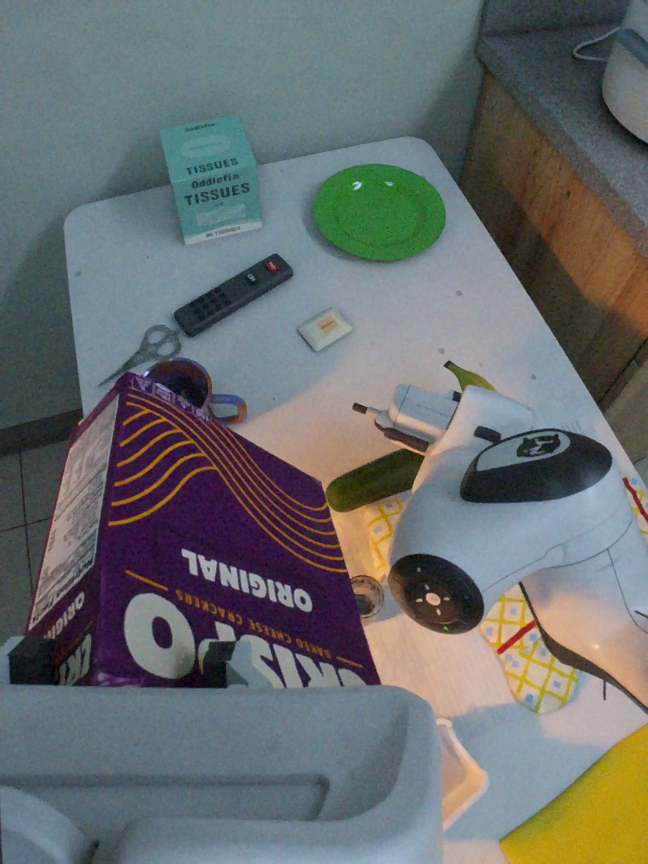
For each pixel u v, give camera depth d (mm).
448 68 1035
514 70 931
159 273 870
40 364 1249
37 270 1053
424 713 150
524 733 553
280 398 763
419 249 897
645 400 998
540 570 413
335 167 1020
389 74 1003
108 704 156
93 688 164
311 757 137
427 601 408
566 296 985
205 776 131
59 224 996
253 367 788
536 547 397
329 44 920
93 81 828
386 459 679
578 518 395
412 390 658
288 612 295
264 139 1018
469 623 398
